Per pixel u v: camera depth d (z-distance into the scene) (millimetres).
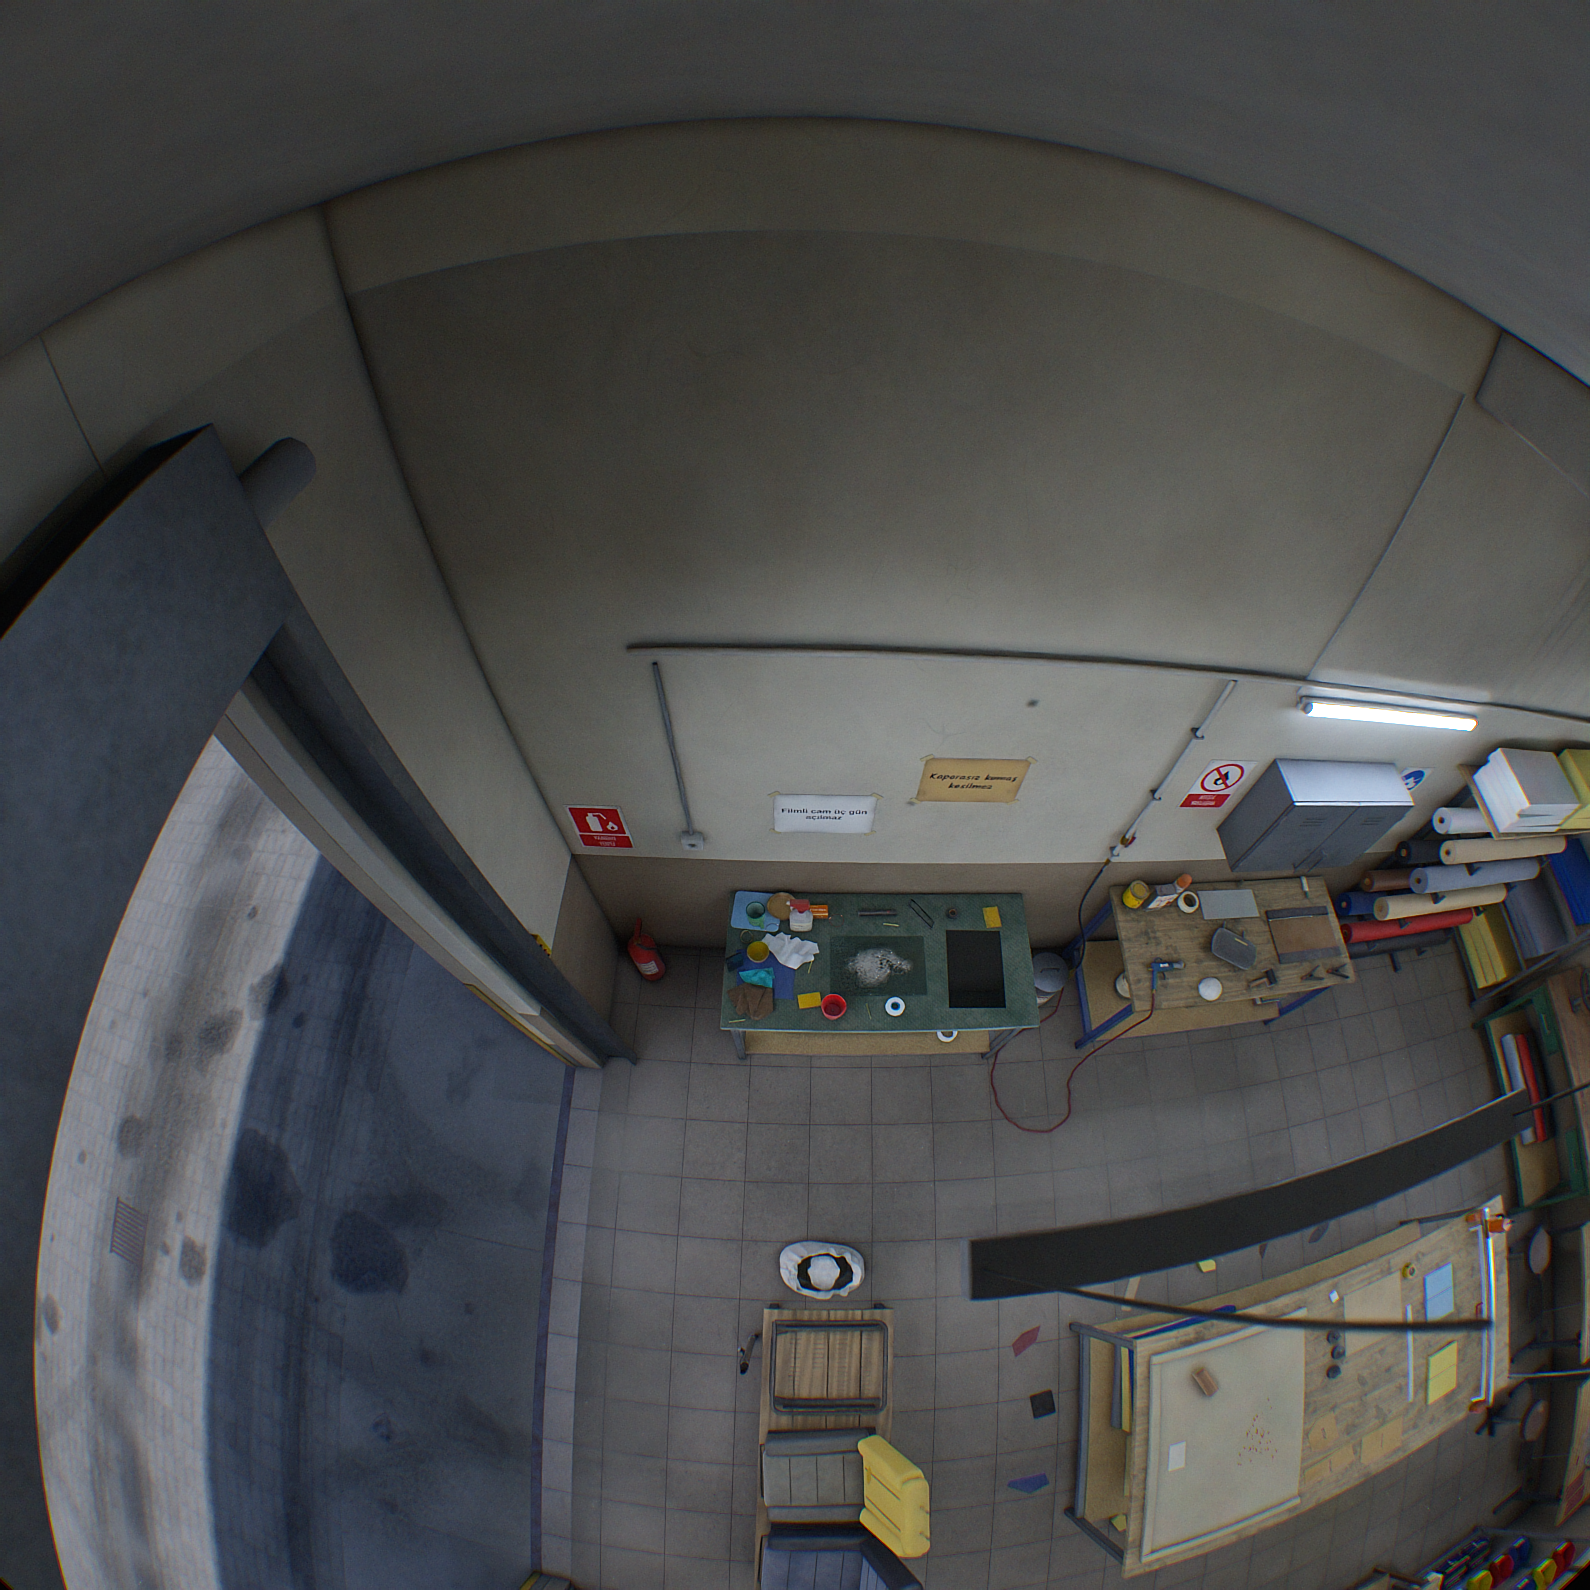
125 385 593
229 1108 3076
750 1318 2652
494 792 2229
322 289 992
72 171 59
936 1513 1895
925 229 1034
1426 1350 1423
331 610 1281
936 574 1762
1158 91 176
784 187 977
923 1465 2094
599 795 2670
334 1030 3497
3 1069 351
